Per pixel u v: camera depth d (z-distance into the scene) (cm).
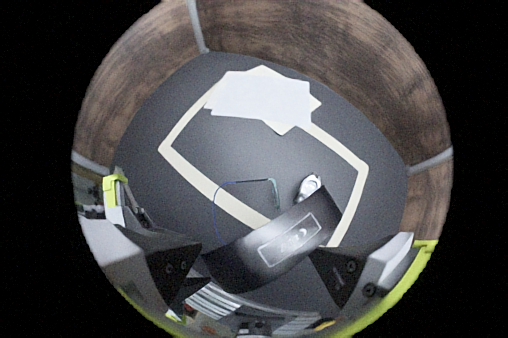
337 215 7.9
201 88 35.4
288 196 27.1
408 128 19.7
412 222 16.0
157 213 24.3
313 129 31.7
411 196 23.0
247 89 34.7
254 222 25.4
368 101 29.1
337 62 25.2
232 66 39.1
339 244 23.8
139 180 26.2
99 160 17.2
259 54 38.9
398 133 26.0
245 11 17.3
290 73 38.4
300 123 31.8
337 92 36.5
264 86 35.2
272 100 33.6
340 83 32.0
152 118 32.3
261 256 5.7
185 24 19.3
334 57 24.2
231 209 25.9
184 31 23.4
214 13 17.9
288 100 33.9
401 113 19.3
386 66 12.1
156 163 27.9
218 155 29.0
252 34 29.2
